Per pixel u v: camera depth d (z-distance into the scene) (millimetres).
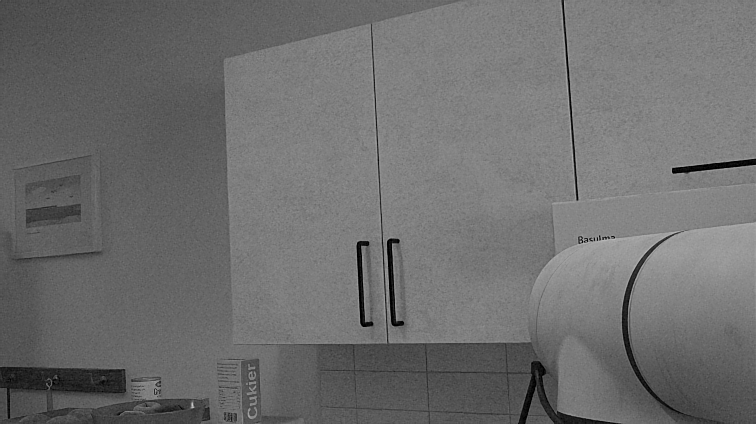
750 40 1317
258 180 1832
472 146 1564
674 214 1231
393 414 1997
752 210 1175
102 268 2568
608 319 596
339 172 1720
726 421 540
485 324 1533
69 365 2628
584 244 708
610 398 606
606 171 1429
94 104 2622
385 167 1662
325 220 1733
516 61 1525
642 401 593
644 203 1254
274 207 1805
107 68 2598
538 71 1502
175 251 2408
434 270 1594
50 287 2694
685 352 519
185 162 2403
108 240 2559
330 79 1743
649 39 1401
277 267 1793
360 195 1690
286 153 1794
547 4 1499
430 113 1614
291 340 1764
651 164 1390
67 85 2696
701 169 1314
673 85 1377
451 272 1575
